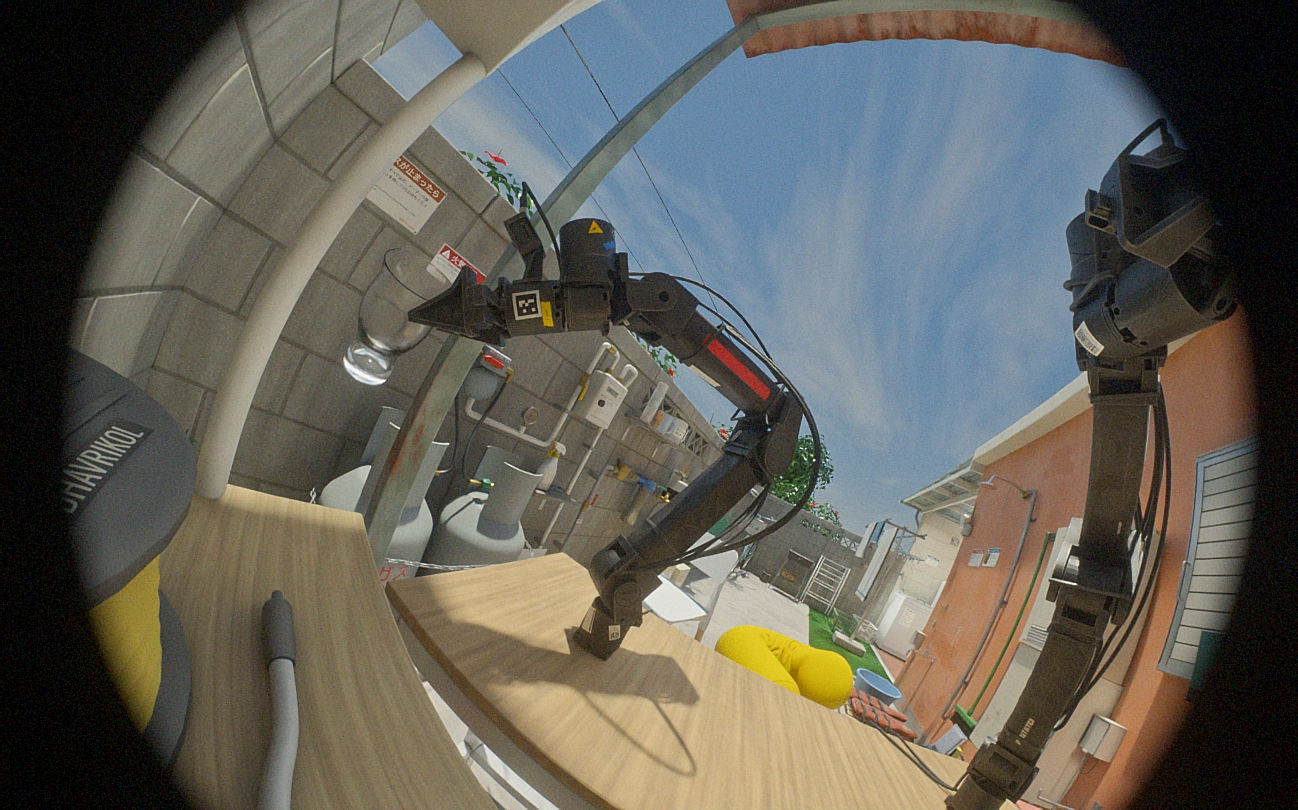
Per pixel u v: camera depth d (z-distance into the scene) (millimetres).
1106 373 138
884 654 3496
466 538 838
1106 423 149
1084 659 144
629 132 419
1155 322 69
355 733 92
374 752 90
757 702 381
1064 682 154
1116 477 148
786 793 216
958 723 1094
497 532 905
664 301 338
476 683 216
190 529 98
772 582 4862
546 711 227
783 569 5080
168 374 296
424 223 680
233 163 233
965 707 1164
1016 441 1836
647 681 341
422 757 104
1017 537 1510
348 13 192
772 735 312
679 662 417
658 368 1783
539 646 312
